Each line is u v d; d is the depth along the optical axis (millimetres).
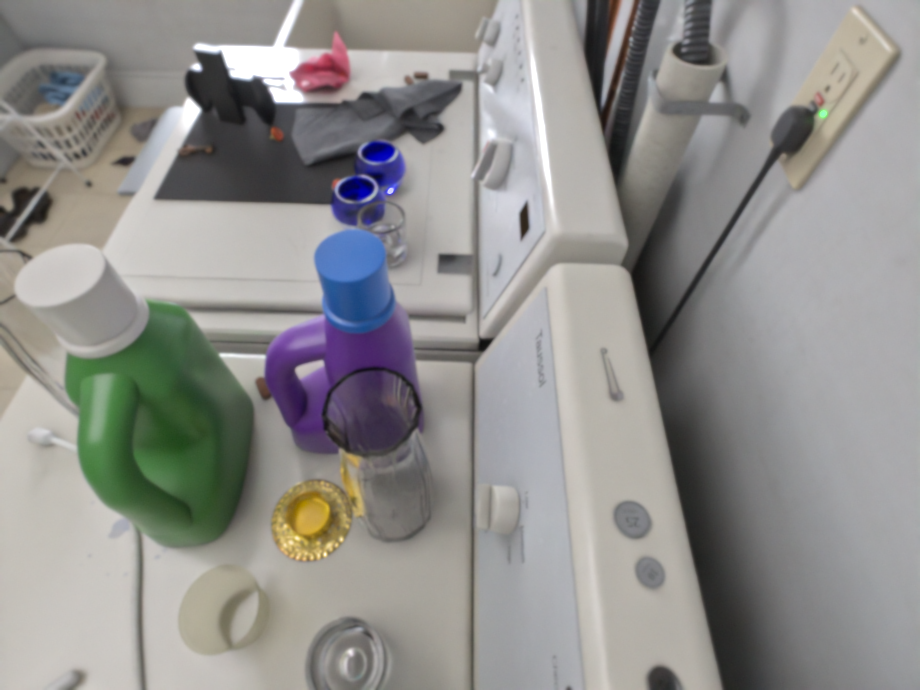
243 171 777
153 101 2471
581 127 579
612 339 415
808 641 410
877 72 358
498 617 408
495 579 428
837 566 382
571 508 348
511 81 730
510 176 640
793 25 456
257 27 2192
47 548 487
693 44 511
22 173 2208
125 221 722
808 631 410
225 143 816
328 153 781
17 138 2083
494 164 652
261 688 426
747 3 530
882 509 345
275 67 954
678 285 667
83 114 2281
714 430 563
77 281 335
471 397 583
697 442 600
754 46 514
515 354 492
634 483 348
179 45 2267
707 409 580
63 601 462
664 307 709
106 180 2188
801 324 429
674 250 682
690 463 616
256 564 480
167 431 430
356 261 360
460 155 810
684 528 338
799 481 425
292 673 432
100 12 2173
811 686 406
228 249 691
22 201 2037
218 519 478
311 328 429
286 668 434
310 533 494
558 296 444
